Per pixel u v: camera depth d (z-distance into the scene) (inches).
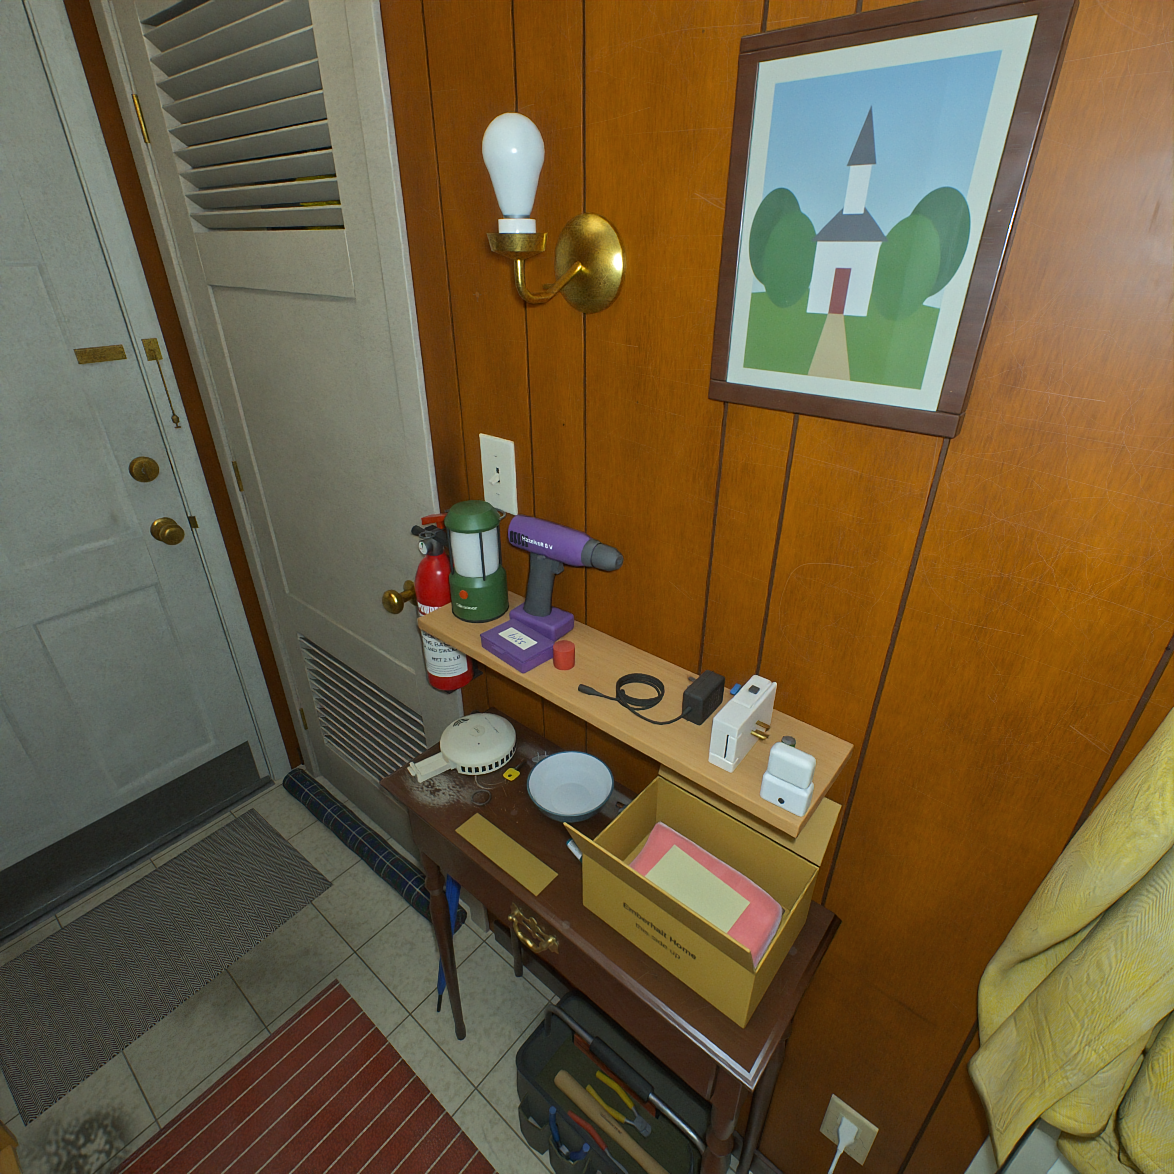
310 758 82.66
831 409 23.62
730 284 24.39
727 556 30.04
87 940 64.62
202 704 73.53
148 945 64.15
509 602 40.69
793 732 29.95
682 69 23.49
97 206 53.26
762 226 22.98
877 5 19.27
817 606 27.95
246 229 62.30
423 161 33.30
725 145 23.49
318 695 75.59
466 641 36.77
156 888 69.77
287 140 40.91
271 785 83.13
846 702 28.77
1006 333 20.16
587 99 26.28
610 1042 53.53
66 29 48.71
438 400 39.70
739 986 27.54
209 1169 48.70
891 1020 34.09
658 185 25.67
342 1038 56.65
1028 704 23.78
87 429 57.79
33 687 60.40
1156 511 19.38
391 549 51.04
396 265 36.80
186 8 43.27
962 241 19.43
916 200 19.80
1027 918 22.26
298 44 36.89
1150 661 20.86
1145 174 17.00
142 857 73.32
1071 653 22.25
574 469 34.36
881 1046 35.29
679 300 26.89
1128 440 19.20
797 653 29.50
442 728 56.10
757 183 22.58
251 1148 49.82
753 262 23.63
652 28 23.65
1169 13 15.75
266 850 74.07
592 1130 50.26
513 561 40.74
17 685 59.39
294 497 59.14
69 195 51.99
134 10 45.98
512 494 38.09
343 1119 51.44
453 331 36.77
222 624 72.59
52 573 58.82
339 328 44.47
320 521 57.46
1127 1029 18.27
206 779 76.60
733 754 27.15
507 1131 50.93
